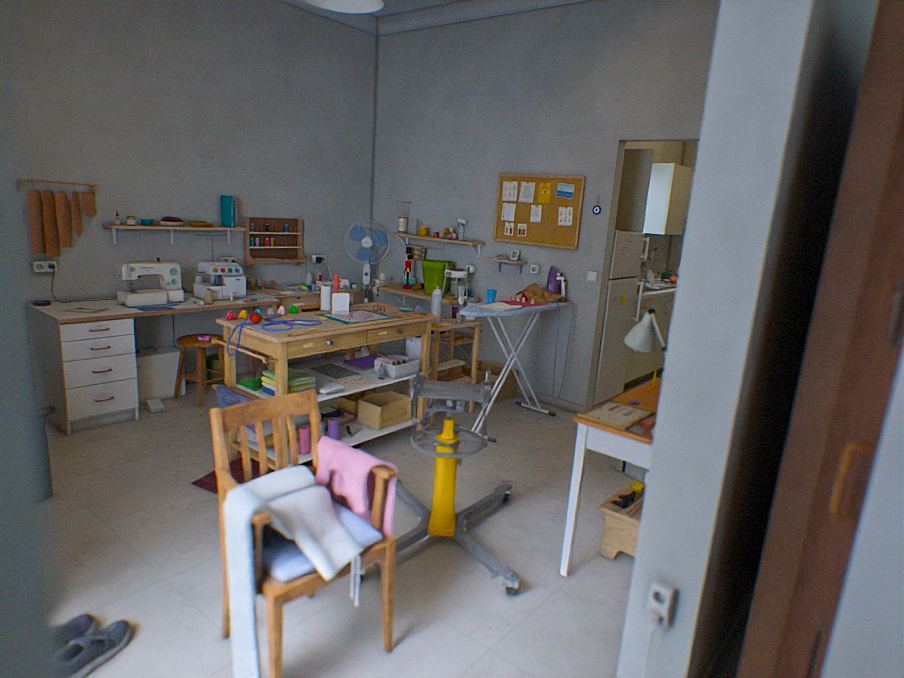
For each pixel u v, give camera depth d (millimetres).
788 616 1678
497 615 2336
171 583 2383
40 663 345
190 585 2379
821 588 1400
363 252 5579
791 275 1843
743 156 1517
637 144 5941
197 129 4469
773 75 1450
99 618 2164
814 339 1652
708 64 3826
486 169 5021
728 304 1590
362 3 3069
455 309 4503
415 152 5491
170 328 4613
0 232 290
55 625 347
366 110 5657
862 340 1396
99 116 3956
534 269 4829
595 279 4524
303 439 3298
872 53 1484
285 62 4914
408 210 5647
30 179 3667
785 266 1746
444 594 2438
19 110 3622
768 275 1598
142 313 3846
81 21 3775
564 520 3096
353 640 2148
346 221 5737
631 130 4199
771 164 1480
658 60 4017
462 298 4320
